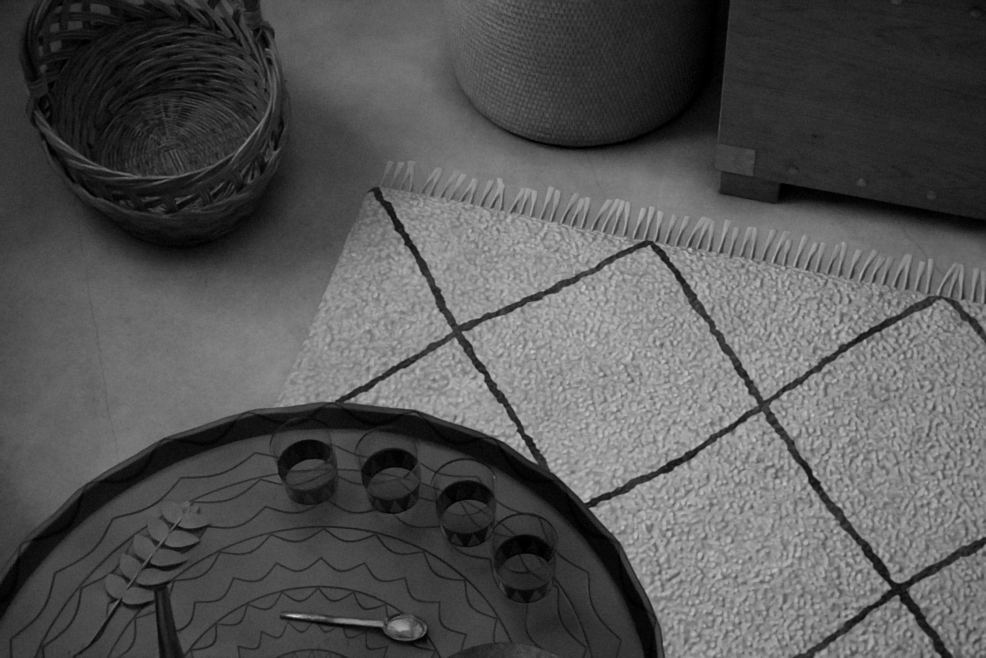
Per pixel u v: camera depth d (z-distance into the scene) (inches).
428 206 90.53
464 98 95.70
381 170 92.71
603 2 83.86
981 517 78.18
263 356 85.57
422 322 85.99
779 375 83.26
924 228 88.87
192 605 59.05
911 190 86.25
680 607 76.09
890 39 78.89
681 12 86.86
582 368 83.94
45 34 90.17
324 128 94.73
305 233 90.26
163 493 61.80
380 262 88.49
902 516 78.42
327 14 100.18
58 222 91.37
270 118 85.17
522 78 89.18
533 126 92.10
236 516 61.11
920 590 76.03
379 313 86.41
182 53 95.26
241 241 90.10
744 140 86.76
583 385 83.29
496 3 85.58
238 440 62.88
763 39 81.06
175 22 94.35
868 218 89.41
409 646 57.82
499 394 83.20
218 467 62.37
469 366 84.37
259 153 85.82
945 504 78.69
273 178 92.66
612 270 87.60
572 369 83.93
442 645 57.79
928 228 88.86
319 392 83.67
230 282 88.48
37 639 58.50
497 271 87.85
